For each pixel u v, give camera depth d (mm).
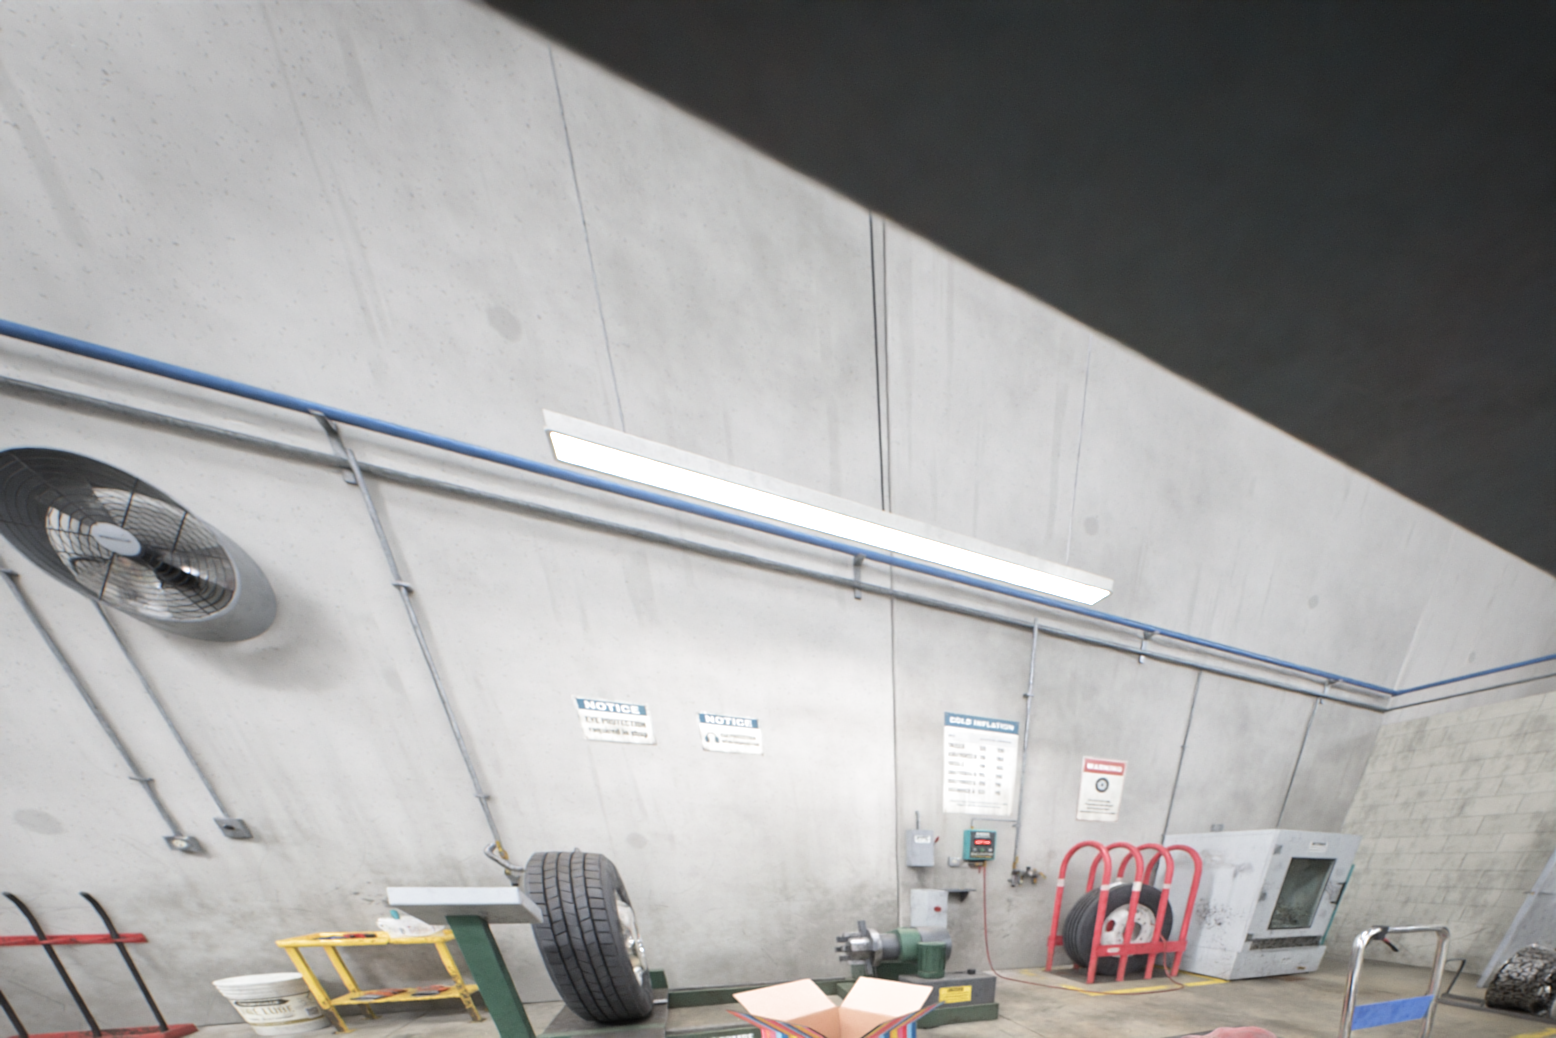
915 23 54
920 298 2651
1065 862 4262
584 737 2910
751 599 2926
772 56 57
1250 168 65
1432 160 64
